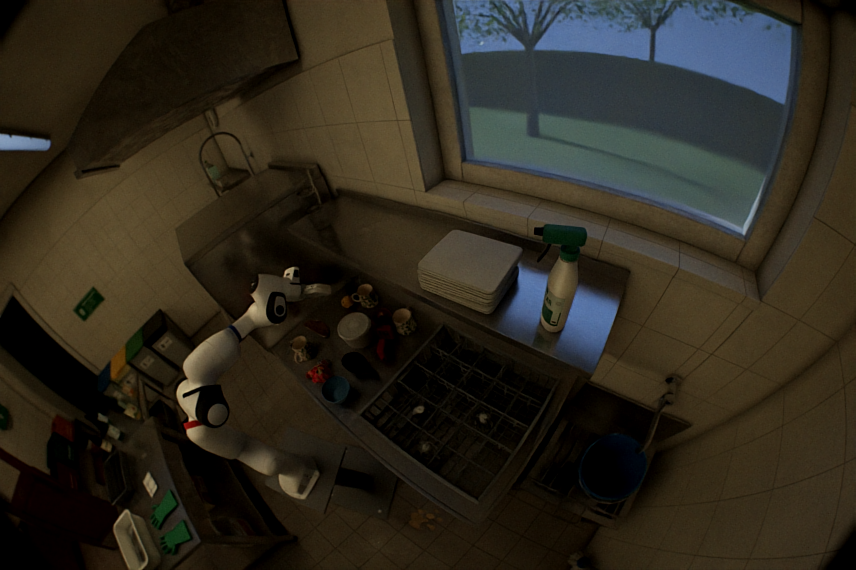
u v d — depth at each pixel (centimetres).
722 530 24.2
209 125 204.1
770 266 34.3
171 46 39.2
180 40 40.3
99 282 151.3
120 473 61.2
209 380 55.9
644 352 71.2
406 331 121.5
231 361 63.4
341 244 91.8
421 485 75.6
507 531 108.9
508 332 57.4
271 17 58.1
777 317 33.2
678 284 51.6
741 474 33.6
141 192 170.8
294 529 115.1
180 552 41.7
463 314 62.9
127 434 86.1
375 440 89.8
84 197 118.0
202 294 262.1
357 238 92.7
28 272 70.7
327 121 92.9
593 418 111.1
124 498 50.8
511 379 100.7
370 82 68.7
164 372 201.6
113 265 163.0
